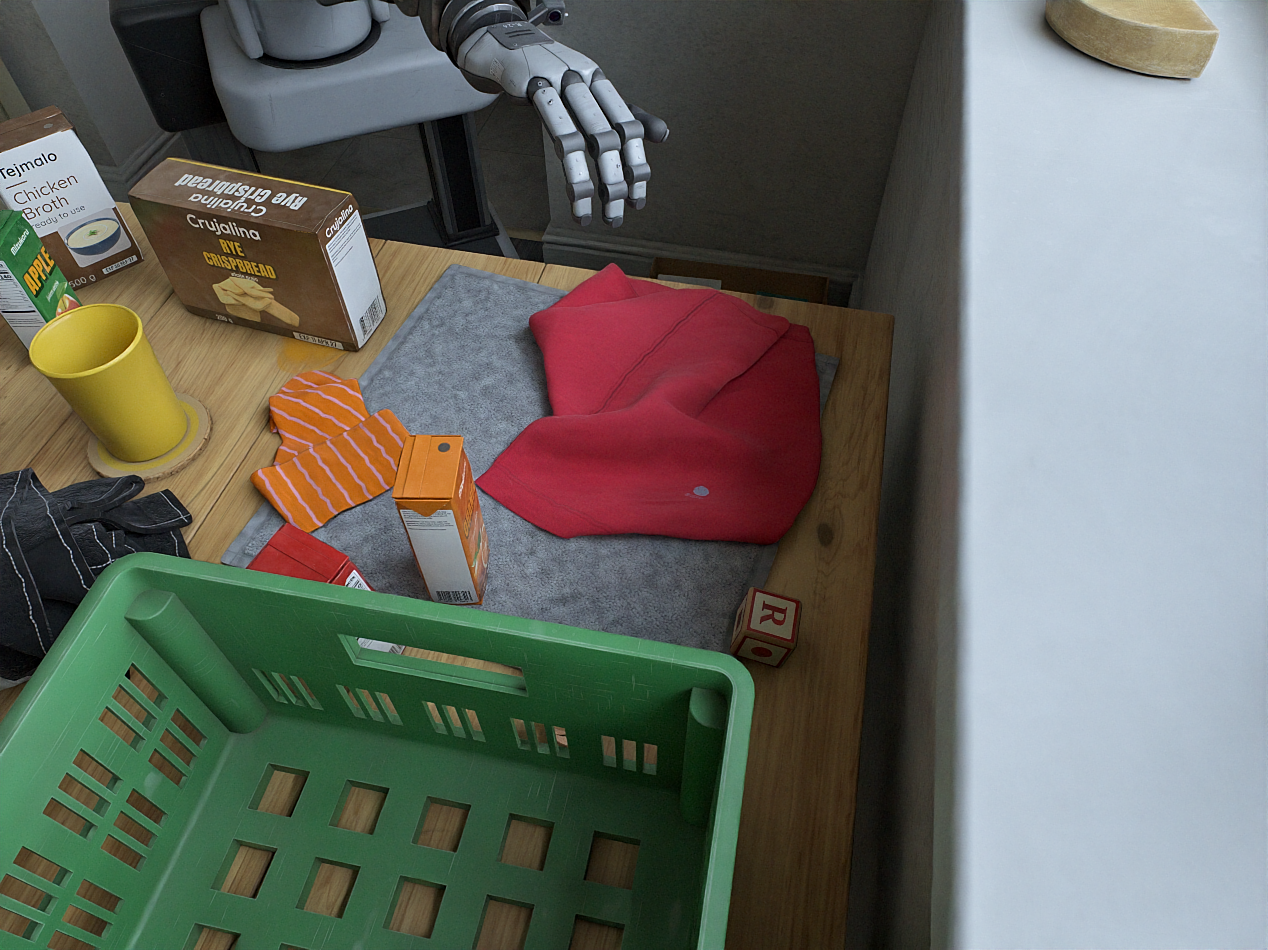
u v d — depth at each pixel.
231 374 0.723
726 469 0.643
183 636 0.433
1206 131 0.496
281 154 2.248
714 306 0.733
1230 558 0.322
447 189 1.512
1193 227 0.442
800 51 1.424
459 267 0.798
